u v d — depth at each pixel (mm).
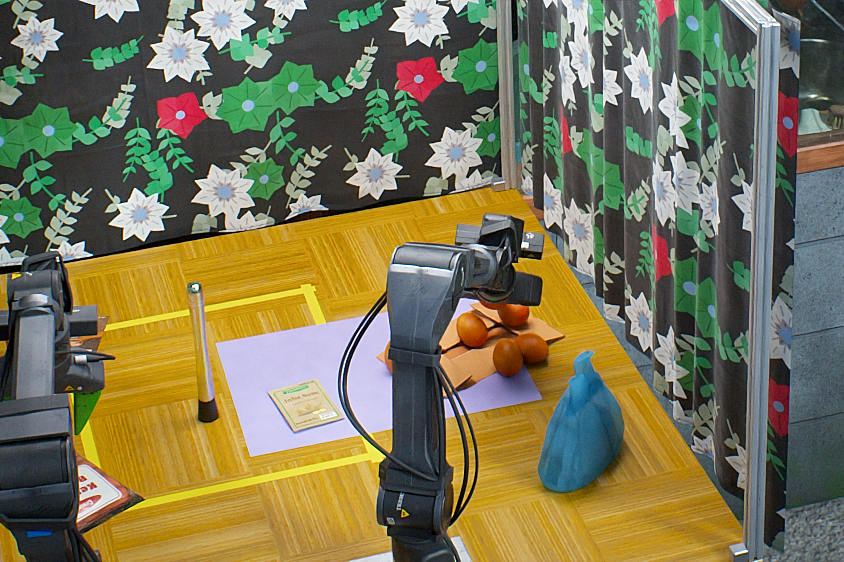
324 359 3030
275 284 3222
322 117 3356
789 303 2453
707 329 2716
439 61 3369
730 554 2601
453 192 3477
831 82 4307
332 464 2800
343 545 2645
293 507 2718
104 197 3275
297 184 3397
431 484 2460
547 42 3208
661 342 2897
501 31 3350
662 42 2705
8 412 2177
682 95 2652
